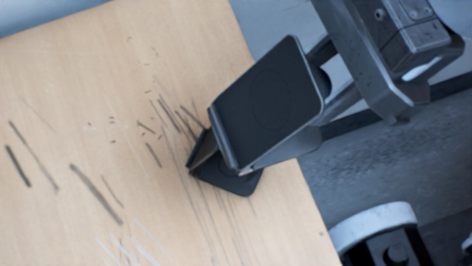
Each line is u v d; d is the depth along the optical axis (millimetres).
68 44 1096
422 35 458
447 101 1978
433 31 463
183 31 1098
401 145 1939
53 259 985
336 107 619
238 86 652
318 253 977
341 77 1668
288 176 1015
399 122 585
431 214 1873
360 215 1673
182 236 991
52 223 1002
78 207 1009
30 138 1046
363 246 1638
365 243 1636
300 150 691
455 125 1954
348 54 588
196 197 1009
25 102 1066
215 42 1090
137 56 1086
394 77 569
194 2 1114
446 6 528
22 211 1009
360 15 481
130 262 981
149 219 1000
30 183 1023
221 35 1094
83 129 1048
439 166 1916
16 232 999
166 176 1020
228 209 1002
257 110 638
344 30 589
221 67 1076
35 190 1019
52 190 1018
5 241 996
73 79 1076
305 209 998
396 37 460
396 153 1932
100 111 1057
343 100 611
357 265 1646
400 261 1581
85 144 1040
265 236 987
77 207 1009
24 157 1036
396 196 1892
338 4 590
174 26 1101
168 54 1085
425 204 1882
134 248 987
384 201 1888
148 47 1090
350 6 587
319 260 974
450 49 563
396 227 1685
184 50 1087
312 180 1913
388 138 1946
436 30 464
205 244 986
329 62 1586
